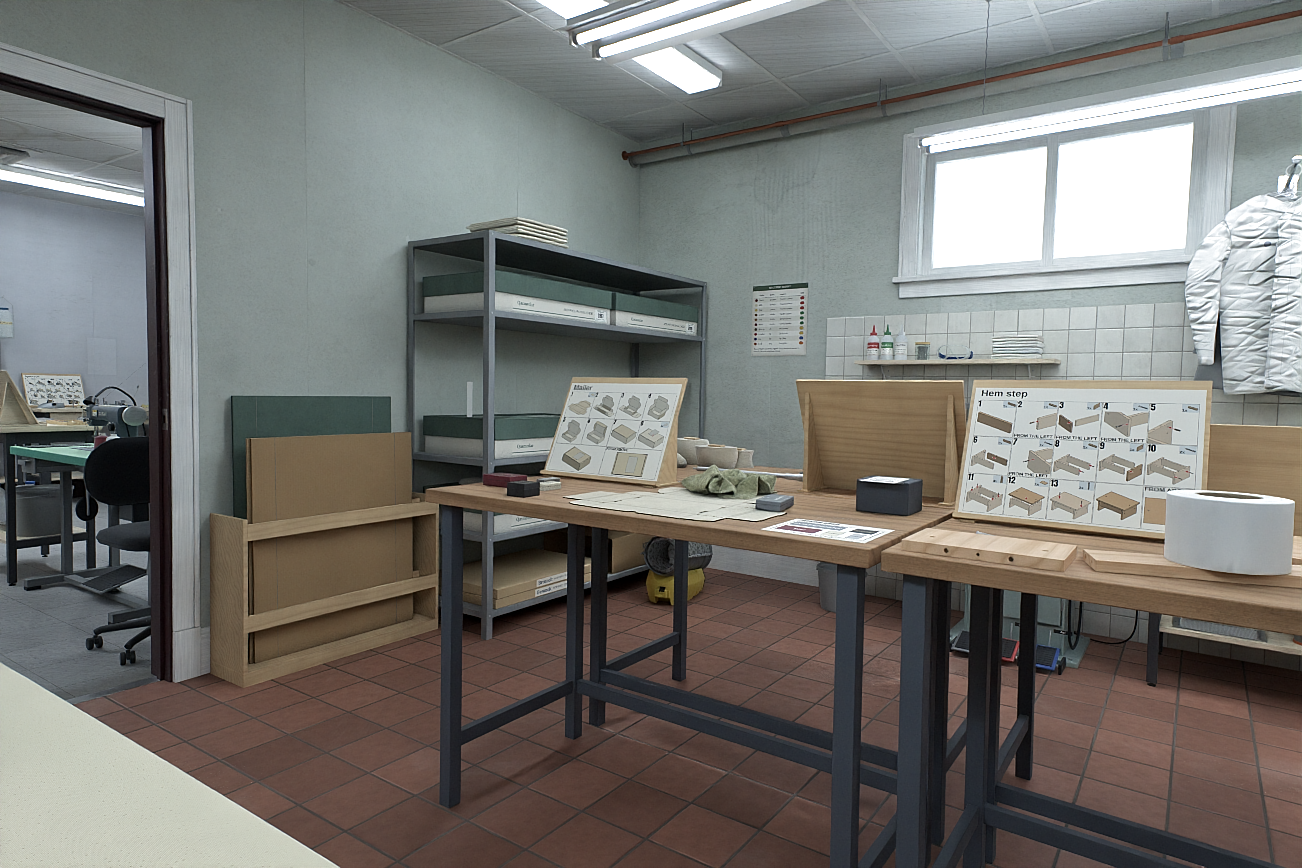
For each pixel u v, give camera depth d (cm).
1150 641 305.1
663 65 371.9
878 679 305.0
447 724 206.0
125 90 270.7
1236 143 334.6
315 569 316.1
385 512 332.2
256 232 309.6
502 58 386.5
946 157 408.5
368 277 351.1
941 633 192.1
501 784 219.5
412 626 346.5
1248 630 299.5
